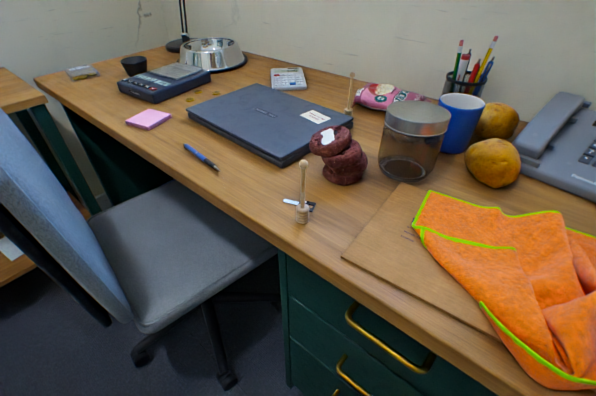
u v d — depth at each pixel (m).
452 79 0.680
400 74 0.878
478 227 0.468
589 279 0.348
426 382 0.474
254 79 0.988
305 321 0.654
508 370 0.322
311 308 0.606
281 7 1.027
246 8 1.125
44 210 0.458
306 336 0.690
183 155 0.654
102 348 1.098
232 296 1.122
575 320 0.313
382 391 0.582
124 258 0.801
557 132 0.562
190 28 1.390
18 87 0.967
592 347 0.300
